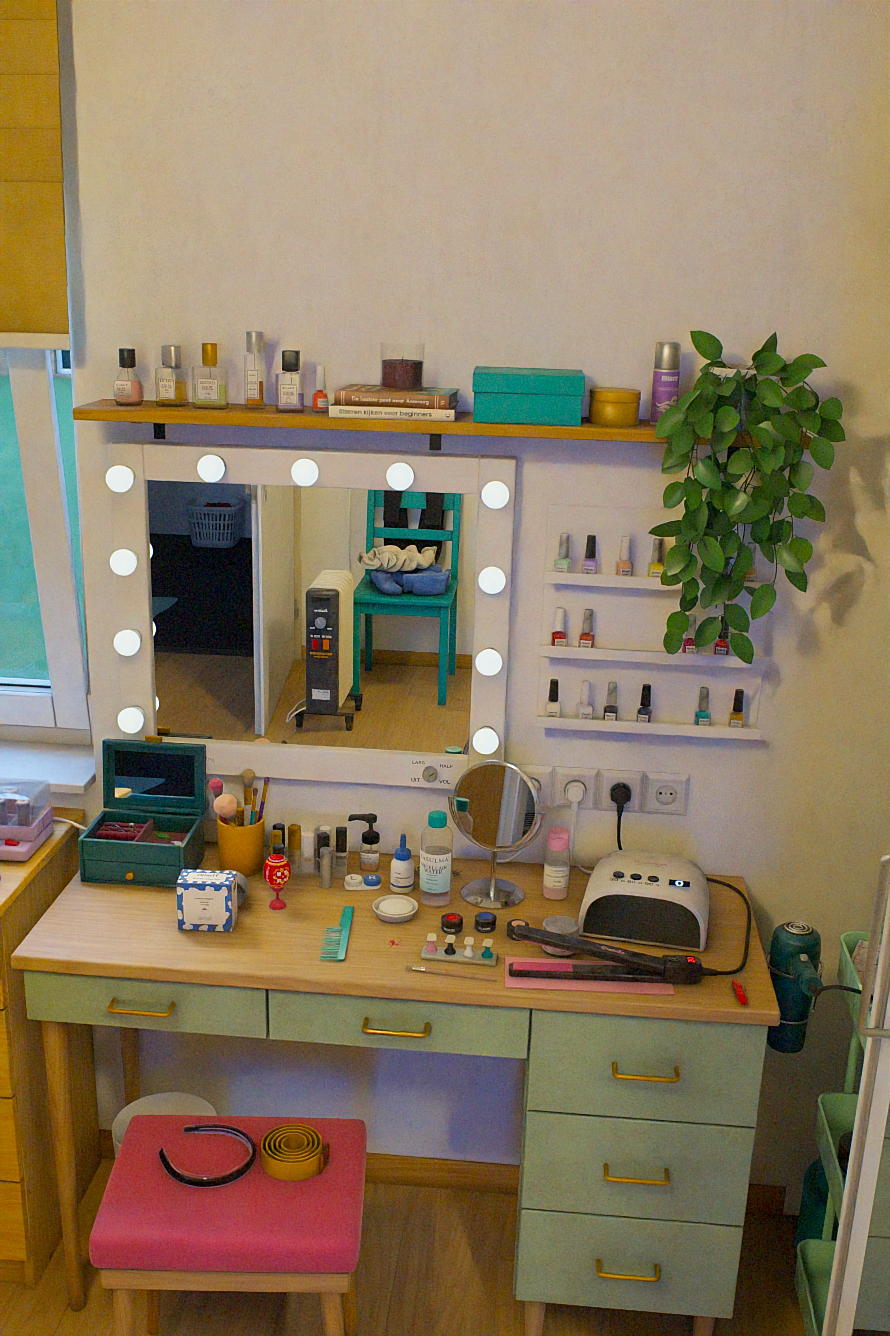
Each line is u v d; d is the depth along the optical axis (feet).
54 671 8.324
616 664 7.601
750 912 7.424
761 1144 8.493
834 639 7.459
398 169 6.924
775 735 7.660
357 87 6.821
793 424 6.477
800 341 6.995
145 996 6.830
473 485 7.240
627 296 7.009
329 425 6.869
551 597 7.519
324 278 7.126
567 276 7.007
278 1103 8.741
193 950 6.889
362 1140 7.005
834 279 6.885
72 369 7.864
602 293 7.016
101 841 7.503
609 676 7.626
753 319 6.984
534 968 6.703
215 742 7.860
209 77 6.872
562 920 7.003
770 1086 8.358
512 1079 8.518
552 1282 7.137
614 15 6.607
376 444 7.370
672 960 6.679
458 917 7.163
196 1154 6.825
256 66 6.835
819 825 7.801
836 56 6.568
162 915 7.240
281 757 7.830
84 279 7.245
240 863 7.663
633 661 7.404
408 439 7.345
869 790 7.707
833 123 6.661
